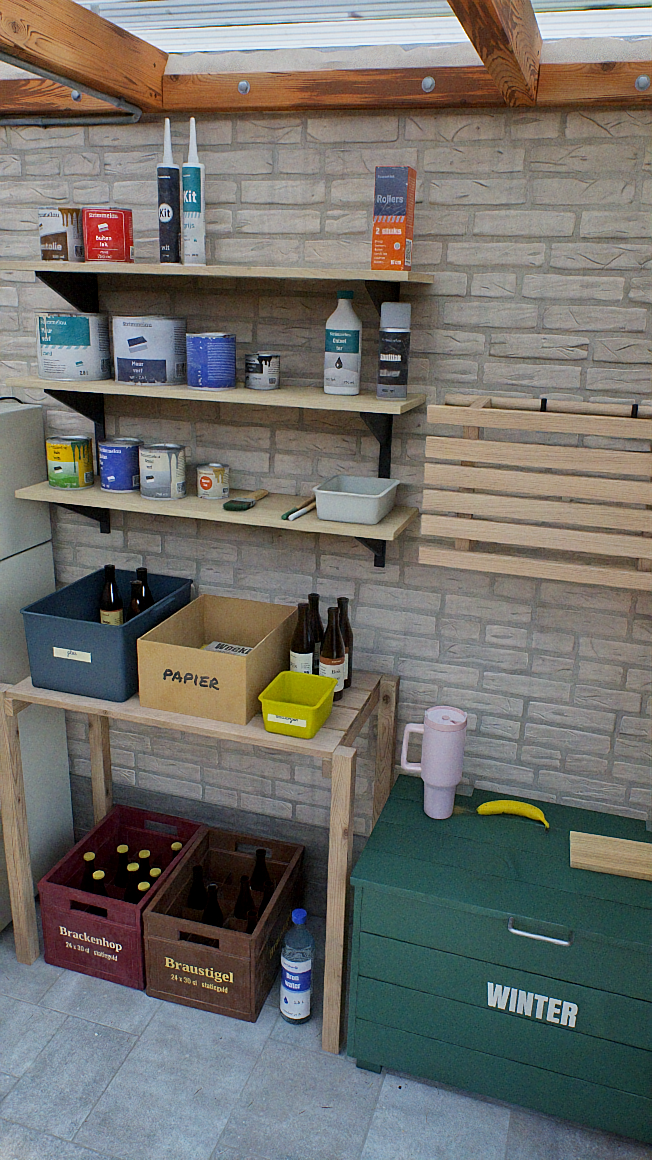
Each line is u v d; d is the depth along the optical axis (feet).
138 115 6.372
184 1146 6.164
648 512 5.694
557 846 6.594
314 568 7.362
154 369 6.522
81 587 7.518
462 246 6.243
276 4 5.485
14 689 6.925
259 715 6.665
